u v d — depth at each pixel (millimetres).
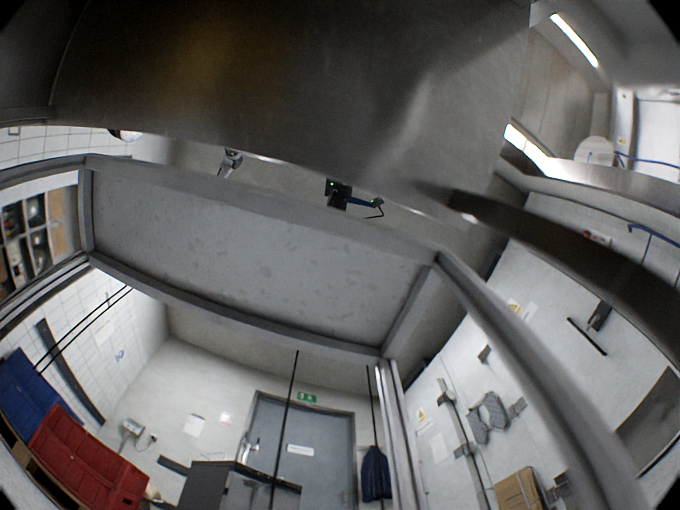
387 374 486
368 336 556
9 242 731
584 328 885
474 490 1010
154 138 1574
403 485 244
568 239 135
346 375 3218
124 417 1537
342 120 332
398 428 354
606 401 509
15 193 388
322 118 331
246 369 3104
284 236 459
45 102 201
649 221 463
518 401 1175
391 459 310
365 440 2602
